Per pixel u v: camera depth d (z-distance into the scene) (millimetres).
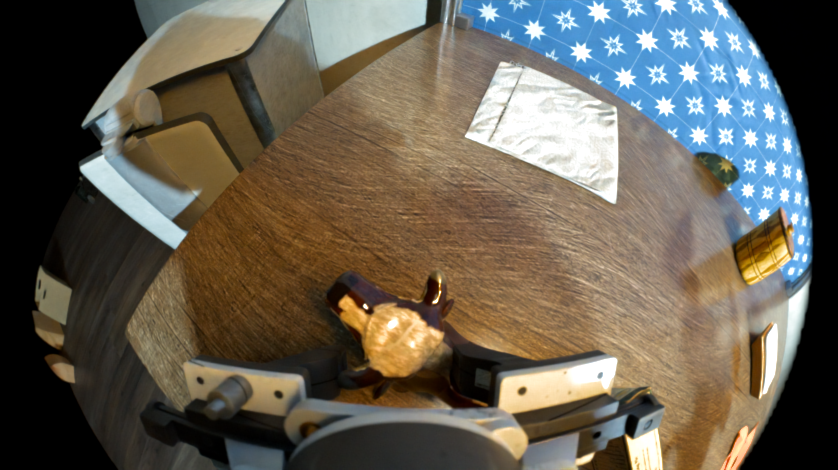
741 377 204
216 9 391
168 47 326
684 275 272
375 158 310
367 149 315
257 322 232
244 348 221
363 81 370
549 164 315
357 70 783
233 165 366
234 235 265
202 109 361
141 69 301
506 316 247
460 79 382
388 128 331
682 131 367
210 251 256
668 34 251
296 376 74
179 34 349
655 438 122
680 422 194
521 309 250
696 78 270
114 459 538
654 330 243
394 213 283
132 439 656
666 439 187
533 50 447
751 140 242
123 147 251
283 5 367
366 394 215
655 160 352
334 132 325
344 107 344
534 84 387
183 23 381
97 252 1015
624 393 154
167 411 62
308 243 266
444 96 362
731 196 351
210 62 279
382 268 260
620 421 67
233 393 62
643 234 292
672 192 327
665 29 248
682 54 259
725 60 191
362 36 660
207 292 239
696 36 210
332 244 267
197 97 337
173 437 56
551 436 66
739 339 231
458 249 271
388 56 401
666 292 261
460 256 268
